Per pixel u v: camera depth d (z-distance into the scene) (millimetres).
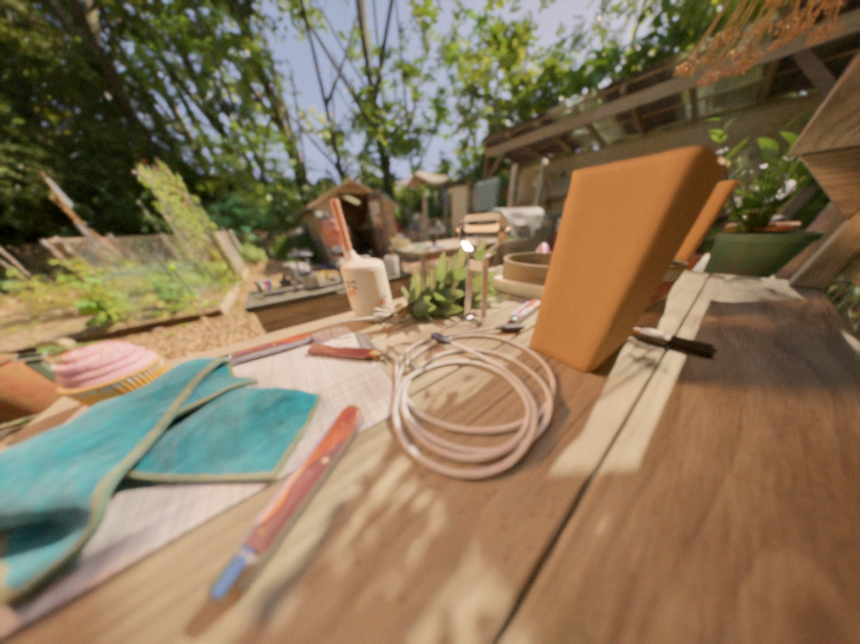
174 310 2776
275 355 262
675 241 170
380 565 97
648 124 3447
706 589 86
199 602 90
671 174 119
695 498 113
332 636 80
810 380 183
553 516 109
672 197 123
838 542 95
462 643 78
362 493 123
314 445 140
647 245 138
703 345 223
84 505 105
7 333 2338
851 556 92
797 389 174
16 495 103
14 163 4711
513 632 79
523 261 548
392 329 315
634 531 102
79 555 103
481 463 135
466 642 78
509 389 192
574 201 161
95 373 175
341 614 85
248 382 189
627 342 250
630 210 139
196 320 2577
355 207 8008
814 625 77
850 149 314
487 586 89
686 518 106
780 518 104
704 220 294
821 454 129
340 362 241
